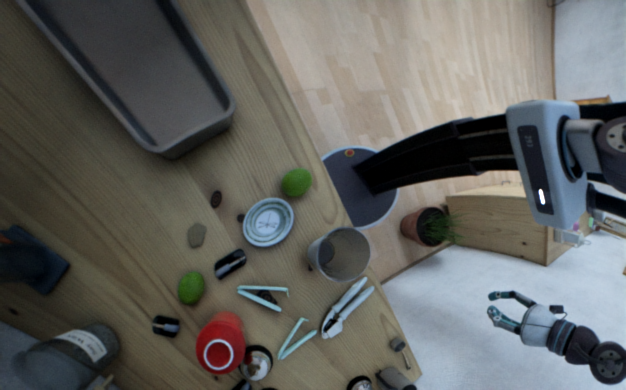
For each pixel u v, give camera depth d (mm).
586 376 642
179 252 134
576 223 734
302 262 333
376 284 477
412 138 353
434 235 1083
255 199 185
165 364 202
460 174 443
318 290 392
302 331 420
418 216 992
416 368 762
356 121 473
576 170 187
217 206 140
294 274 336
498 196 888
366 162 545
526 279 1019
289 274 329
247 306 303
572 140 115
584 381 635
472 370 780
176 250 127
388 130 612
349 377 586
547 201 244
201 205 115
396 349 632
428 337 934
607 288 851
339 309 431
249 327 328
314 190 248
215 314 253
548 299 894
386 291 1283
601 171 153
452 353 848
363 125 516
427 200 1153
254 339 348
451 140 317
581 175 190
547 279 984
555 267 1038
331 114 368
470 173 420
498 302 958
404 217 1138
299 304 381
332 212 303
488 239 1220
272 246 271
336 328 450
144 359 153
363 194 738
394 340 602
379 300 510
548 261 1030
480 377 755
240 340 267
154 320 146
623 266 937
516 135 146
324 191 262
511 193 887
